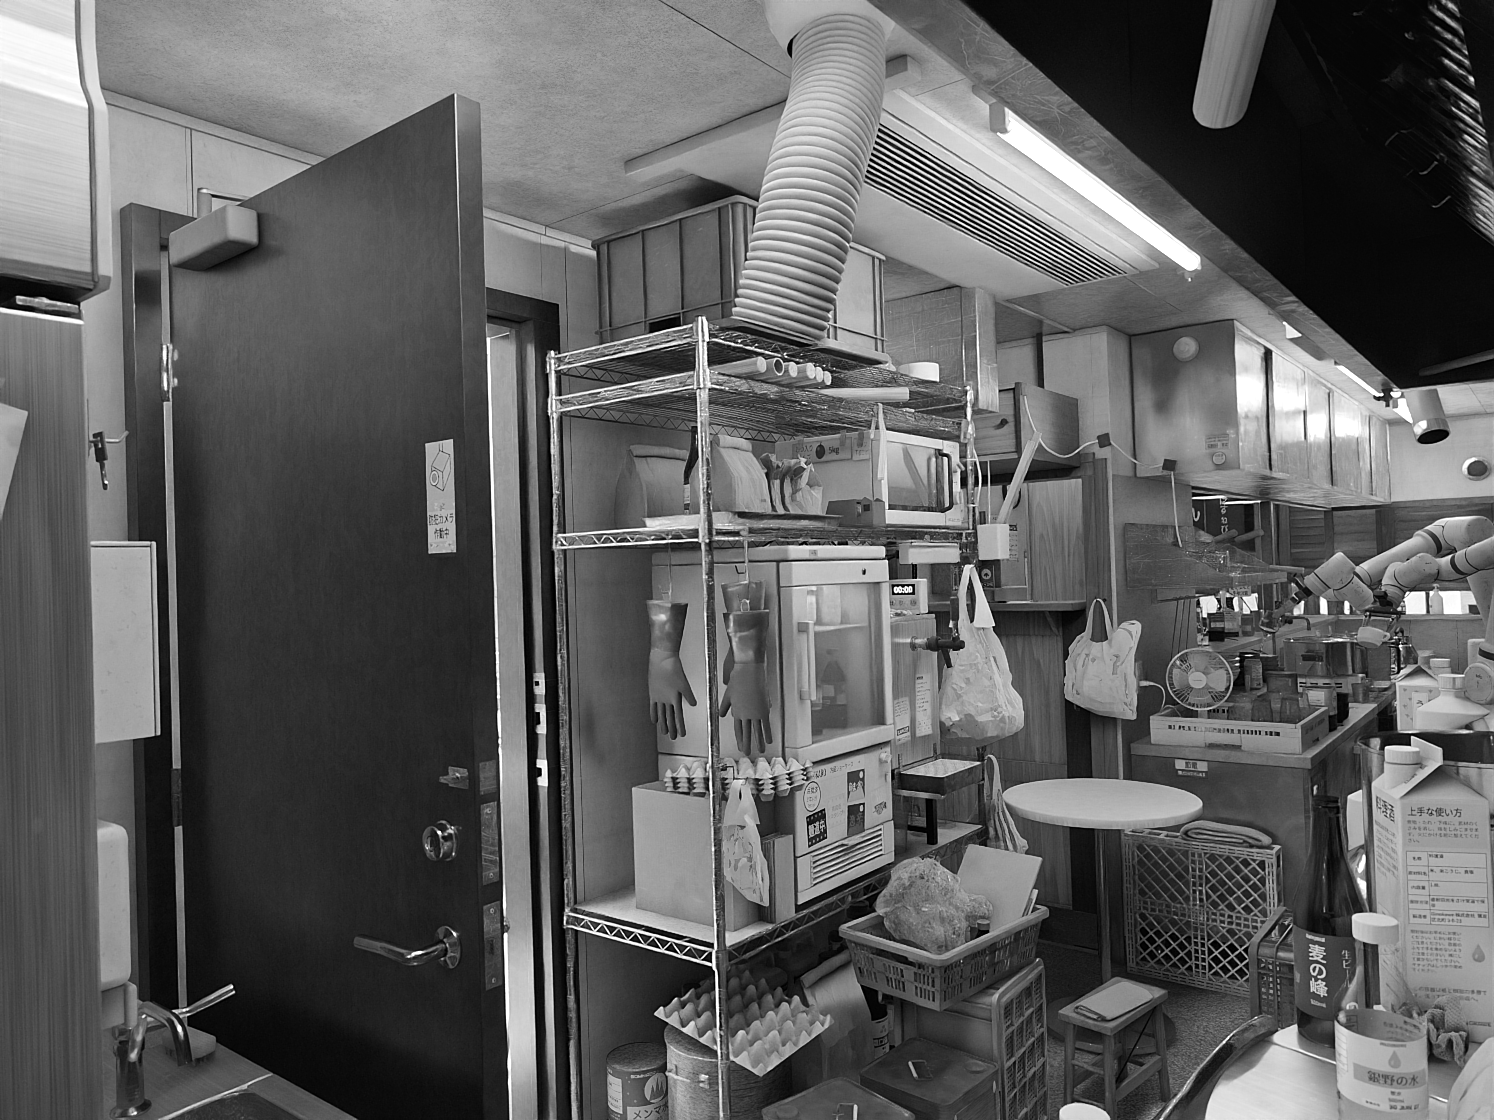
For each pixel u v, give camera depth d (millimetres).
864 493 2844
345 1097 1495
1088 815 3076
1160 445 3978
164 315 1875
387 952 1314
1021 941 2532
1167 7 1405
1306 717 3972
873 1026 2770
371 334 1434
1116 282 3267
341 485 1486
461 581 1314
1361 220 2692
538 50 1720
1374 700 4789
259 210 1625
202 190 1667
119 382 1813
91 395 1778
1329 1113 957
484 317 1337
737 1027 2362
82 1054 835
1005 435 3548
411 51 1710
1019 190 2399
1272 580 4175
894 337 3386
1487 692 3865
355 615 1466
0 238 812
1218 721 3704
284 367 1582
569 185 2315
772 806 2406
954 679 3048
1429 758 1123
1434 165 1644
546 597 2485
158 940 1788
